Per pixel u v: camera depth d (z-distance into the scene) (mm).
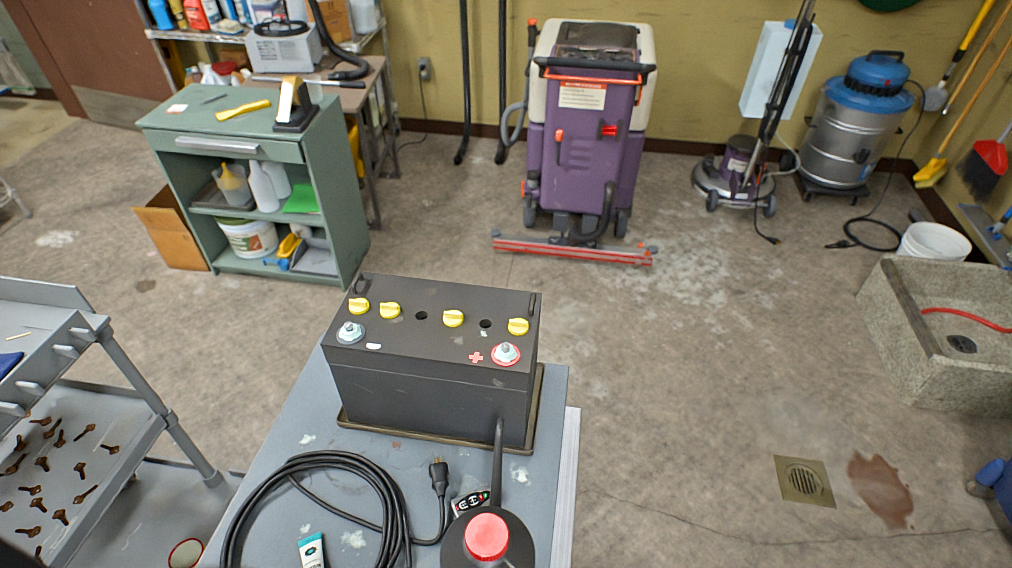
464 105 3320
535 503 885
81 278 2563
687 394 2088
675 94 3155
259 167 2189
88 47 3244
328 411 1012
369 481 904
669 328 2337
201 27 2906
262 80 2544
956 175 2787
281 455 947
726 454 1904
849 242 2768
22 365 975
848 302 2453
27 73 3826
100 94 3481
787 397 2079
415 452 951
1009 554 1662
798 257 2681
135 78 3281
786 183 3166
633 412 2029
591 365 2190
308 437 972
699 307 2429
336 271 2477
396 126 3530
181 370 2169
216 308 2421
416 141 3522
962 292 2343
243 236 2441
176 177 2239
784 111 2615
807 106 3075
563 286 2527
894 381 2113
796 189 3120
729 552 1665
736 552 1665
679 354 2232
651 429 1977
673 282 2548
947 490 1810
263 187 2216
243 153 2024
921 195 3045
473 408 893
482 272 2598
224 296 2476
